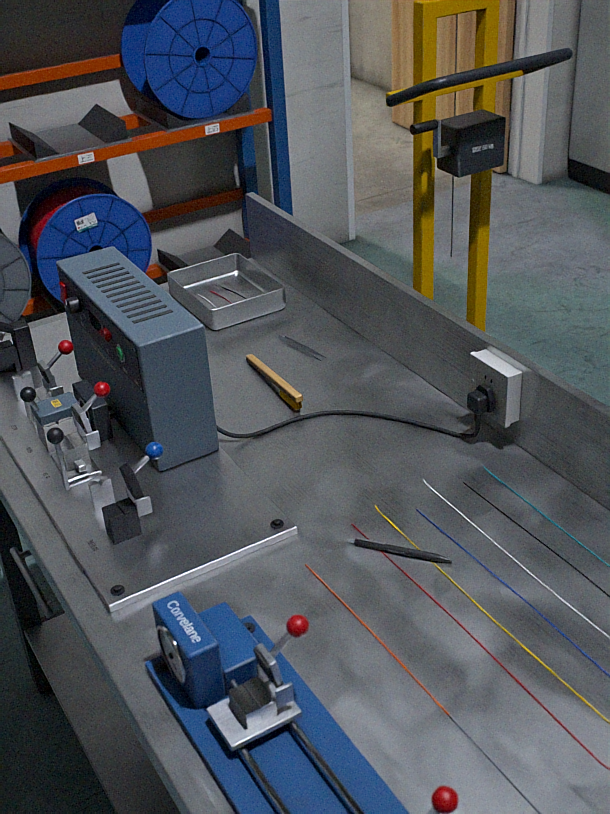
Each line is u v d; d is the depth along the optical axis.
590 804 1.012
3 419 1.648
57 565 1.358
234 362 1.785
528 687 1.140
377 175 4.928
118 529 1.360
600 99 4.419
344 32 3.854
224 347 1.832
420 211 2.551
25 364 1.776
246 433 1.597
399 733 1.097
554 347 3.457
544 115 4.547
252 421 1.625
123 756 1.891
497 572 1.300
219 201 3.846
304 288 1.979
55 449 1.432
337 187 4.147
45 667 2.088
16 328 1.741
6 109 3.343
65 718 2.230
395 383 1.697
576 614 1.230
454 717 1.111
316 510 1.426
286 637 1.065
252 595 1.289
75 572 1.345
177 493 1.457
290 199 3.656
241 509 1.418
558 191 4.628
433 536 1.366
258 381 1.727
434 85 2.202
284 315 1.923
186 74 3.311
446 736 1.090
